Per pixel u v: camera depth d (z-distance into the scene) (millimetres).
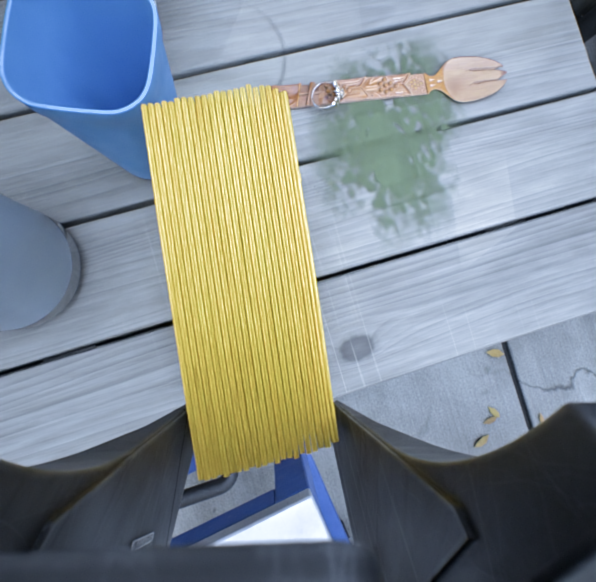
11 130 242
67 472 54
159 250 246
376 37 268
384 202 260
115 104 225
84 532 58
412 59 270
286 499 309
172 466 106
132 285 243
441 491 60
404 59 267
